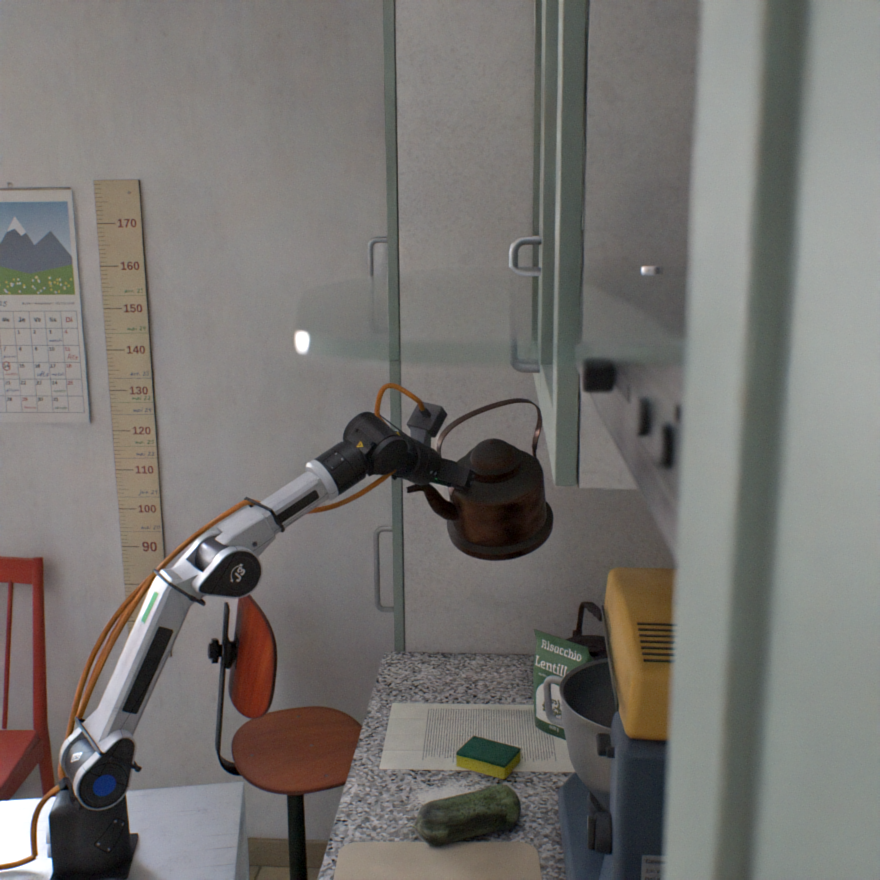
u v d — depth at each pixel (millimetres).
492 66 1649
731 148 192
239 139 2304
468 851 1260
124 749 1161
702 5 221
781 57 171
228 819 1299
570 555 1813
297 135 2293
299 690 2580
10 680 2628
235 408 2436
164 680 2599
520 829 1308
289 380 2413
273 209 2331
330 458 1278
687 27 783
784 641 178
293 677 2574
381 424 1316
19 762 2351
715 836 203
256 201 2330
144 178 2336
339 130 2285
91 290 2399
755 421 184
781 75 172
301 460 2453
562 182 814
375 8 2226
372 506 2465
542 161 1212
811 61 164
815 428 161
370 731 1570
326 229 2333
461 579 1836
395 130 1682
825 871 155
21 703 2640
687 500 235
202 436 2456
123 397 2437
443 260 1719
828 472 154
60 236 2370
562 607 1835
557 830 1306
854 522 143
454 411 1772
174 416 2450
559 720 1328
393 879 1207
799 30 170
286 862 2676
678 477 322
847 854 145
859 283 141
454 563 1831
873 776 135
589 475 862
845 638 146
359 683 2565
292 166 2308
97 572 2549
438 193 1697
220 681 2271
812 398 163
